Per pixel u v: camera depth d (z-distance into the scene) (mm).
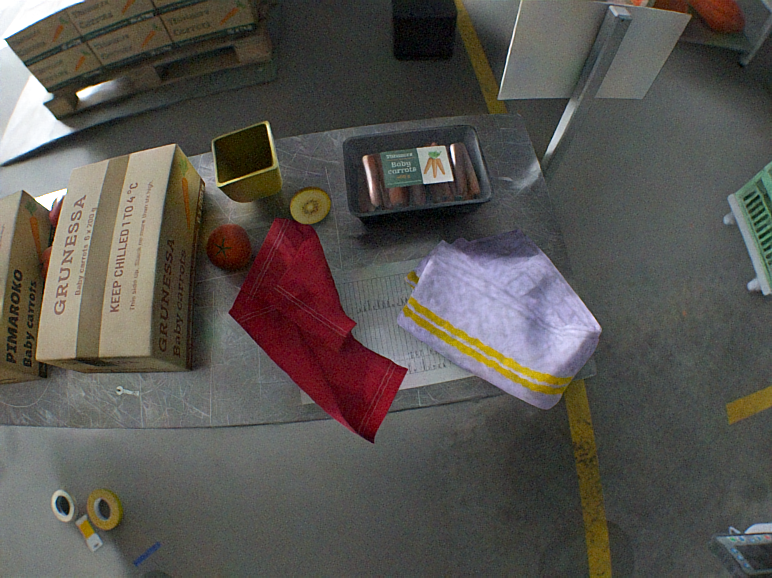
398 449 1169
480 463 1148
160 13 1340
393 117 1582
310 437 1184
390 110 1595
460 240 565
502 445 1164
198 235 590
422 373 522
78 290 452
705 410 1161
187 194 558
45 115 1676
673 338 1255
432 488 1126
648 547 1016
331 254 580
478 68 1678
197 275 574
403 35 1554
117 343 428
